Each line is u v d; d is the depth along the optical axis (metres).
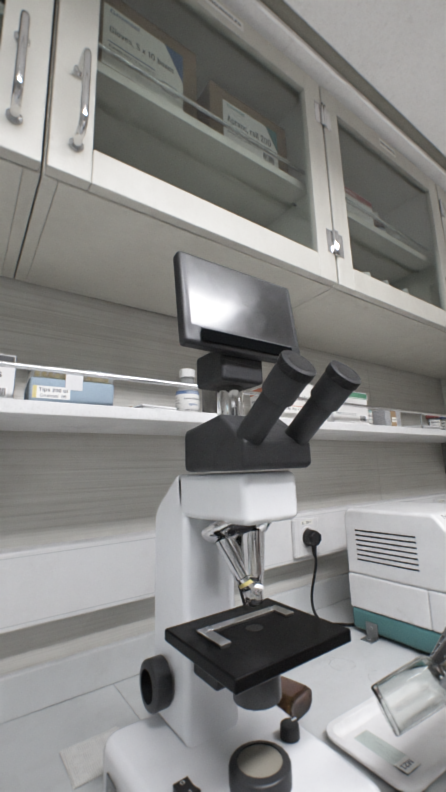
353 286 0.770
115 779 0.382
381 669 0.652
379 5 0.725
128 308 0.808
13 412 0.463
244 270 0.675
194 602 0.427
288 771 0.340
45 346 0.695
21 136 0.423
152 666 0.421
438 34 0.777
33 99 0.439
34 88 0.442
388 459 1.280
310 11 0.730
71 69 0.476
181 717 0.404
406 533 0.733
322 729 0.507
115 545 0.652
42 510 0.644
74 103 0.470
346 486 1.125
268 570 0.900
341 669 0.657
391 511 0.769
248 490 0.355
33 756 0.478
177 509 0.454
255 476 0.363
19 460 0.637
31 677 0.574
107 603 0.627
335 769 0.360
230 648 0.334
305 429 0.373
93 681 0.621
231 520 0.365
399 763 0.438
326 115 0.830
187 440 0.430
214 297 0.414
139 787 0.352
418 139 1.048
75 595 0.602
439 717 0.518
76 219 0.525
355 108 0.931
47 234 0.555
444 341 1.110
